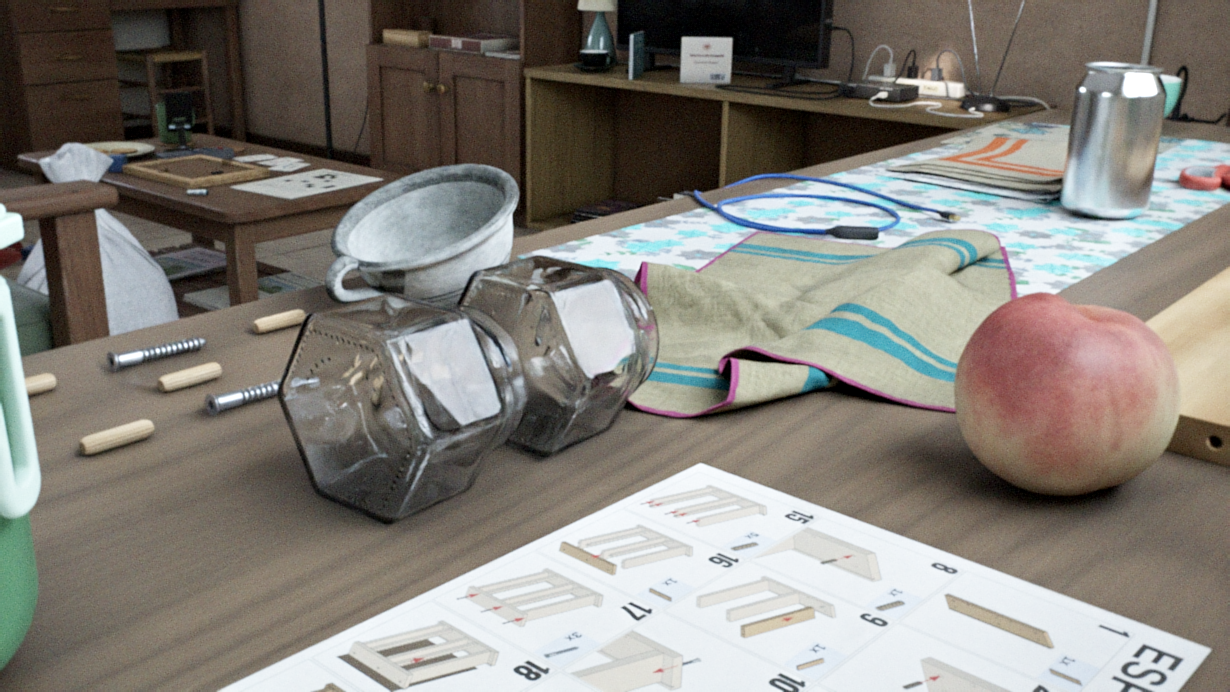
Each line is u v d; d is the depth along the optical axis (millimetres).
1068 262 832
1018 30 3242
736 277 776
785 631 386
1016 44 3254
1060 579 422
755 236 881
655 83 3473
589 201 4130
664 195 4074
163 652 370
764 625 390
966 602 405
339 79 5086
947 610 400
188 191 2554
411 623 387
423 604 398
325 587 408
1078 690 359
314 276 3580
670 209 971
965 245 789
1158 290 772
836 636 384
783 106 3222
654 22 3689
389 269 656
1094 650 380
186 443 518
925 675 365
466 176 731
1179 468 513
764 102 3256
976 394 471
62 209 1689
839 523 458
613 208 3890
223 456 507
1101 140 935
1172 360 468
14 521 340
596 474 496
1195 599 411
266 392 565
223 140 3207
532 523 455
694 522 456
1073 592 414
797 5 3368
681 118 3955
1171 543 449
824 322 627
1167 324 643
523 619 390
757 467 506
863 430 546
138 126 5680
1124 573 427
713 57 3482
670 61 3988
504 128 4117
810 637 383
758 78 3636
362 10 4894
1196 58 2983
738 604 401
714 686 358
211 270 3037
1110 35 3098
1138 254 860
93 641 375
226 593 403
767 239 873
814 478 497
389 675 360
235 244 2478
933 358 624
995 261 825
